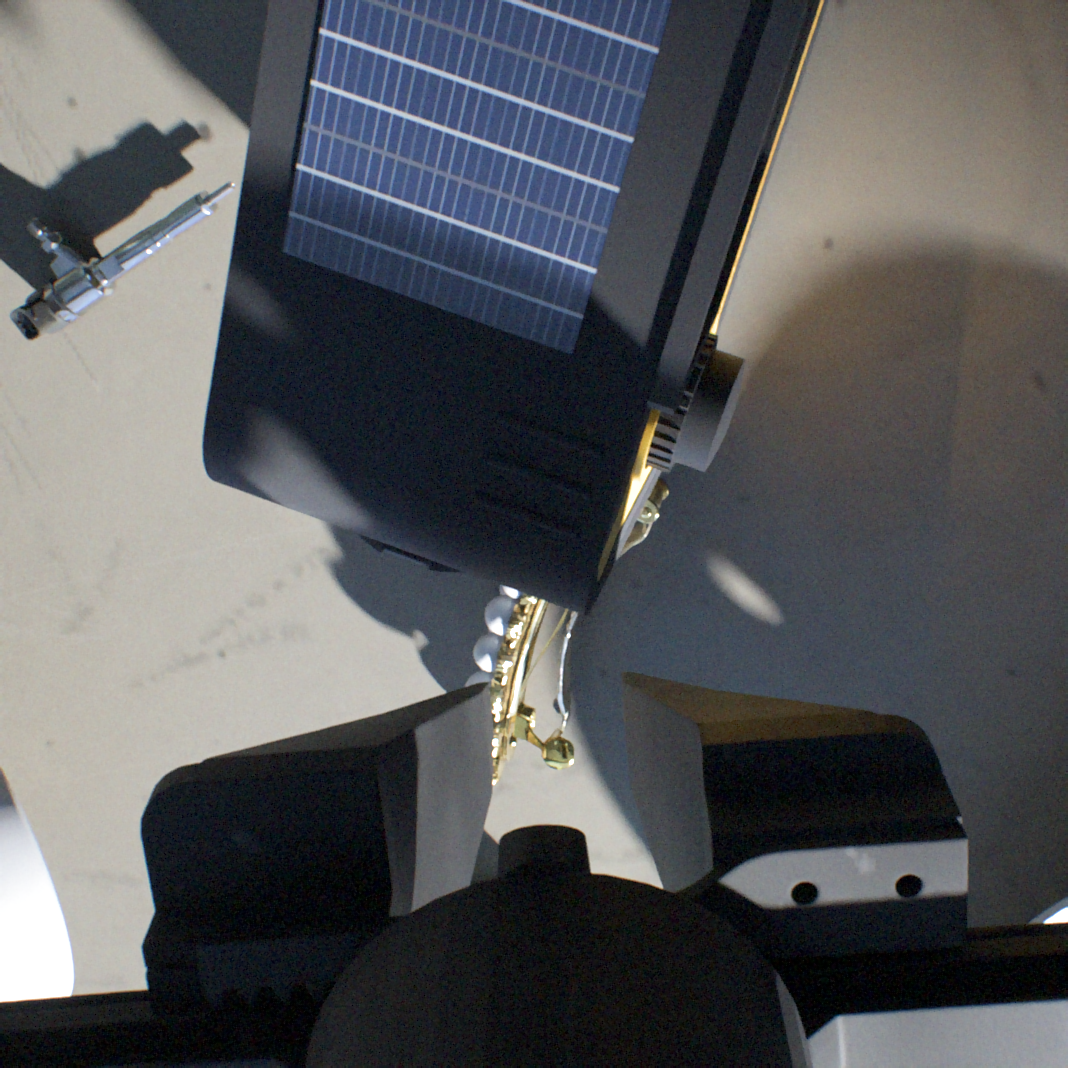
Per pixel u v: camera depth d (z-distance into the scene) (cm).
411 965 17.8
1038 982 20.9
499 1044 16.1
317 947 20.0
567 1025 16.2
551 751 33.8
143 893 40.3
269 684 36.5
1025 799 33.7
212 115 30.7
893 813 20.2
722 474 31.8
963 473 30.7
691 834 22.8
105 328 33.3
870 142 28.3
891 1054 20.1
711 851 20.3
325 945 20.0
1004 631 32.0
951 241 28.8
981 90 27.6
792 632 33.1
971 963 20.8
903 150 28.3
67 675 37.6
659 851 25.7
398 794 22.0
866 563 32.0
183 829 20.9
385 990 17.7
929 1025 20.0
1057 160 27.8
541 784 36.2
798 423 31.0
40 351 33.8
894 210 28.8
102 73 30.8
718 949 18.4
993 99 27.6
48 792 39.4
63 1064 20.7
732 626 33.3
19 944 34.1
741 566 32.6
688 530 32.5
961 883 20.1
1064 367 29.4
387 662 35.6
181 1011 20.8
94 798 39.2
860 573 32.1
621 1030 16.3
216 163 31.1
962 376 29.9
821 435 31.0
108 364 33.6
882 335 29.8
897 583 32.1
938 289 29.2
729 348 30.6
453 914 18.3
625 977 17.1
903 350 29.9
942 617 32.2
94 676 37.5
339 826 21.0
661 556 32.9
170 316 32.8
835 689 33.5
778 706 22.5
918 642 32.6
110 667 37.3
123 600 36.3
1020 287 28.9
